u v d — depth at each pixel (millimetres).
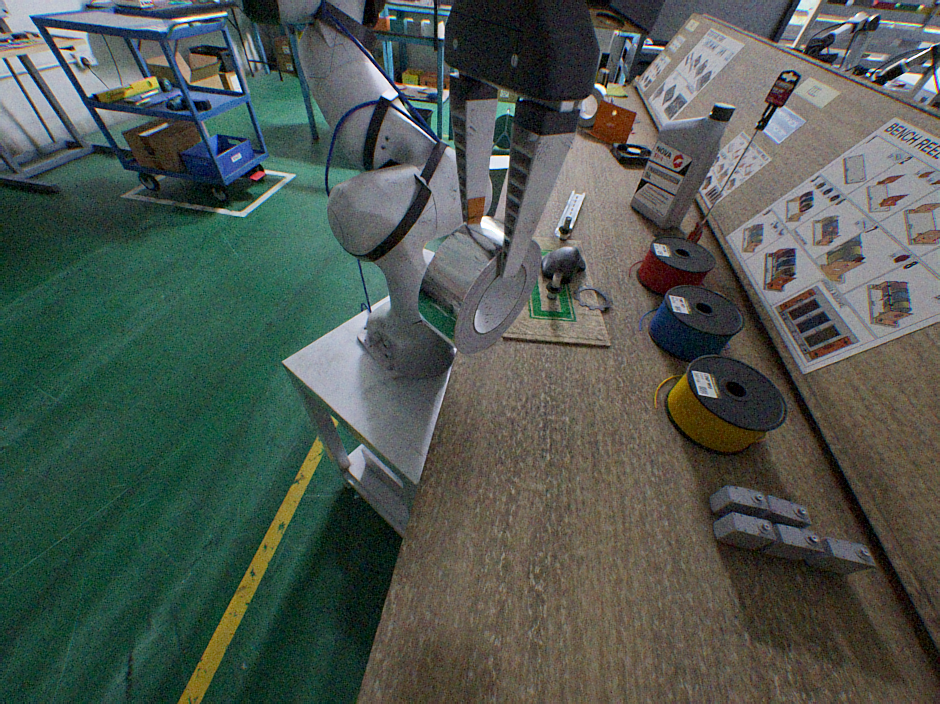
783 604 381
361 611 992
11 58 2483
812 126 790
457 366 568
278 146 3078
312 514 1149
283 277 1923
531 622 356
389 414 672
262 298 1803
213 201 2399
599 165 1167
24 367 1442
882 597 392
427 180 484
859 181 642
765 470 483
